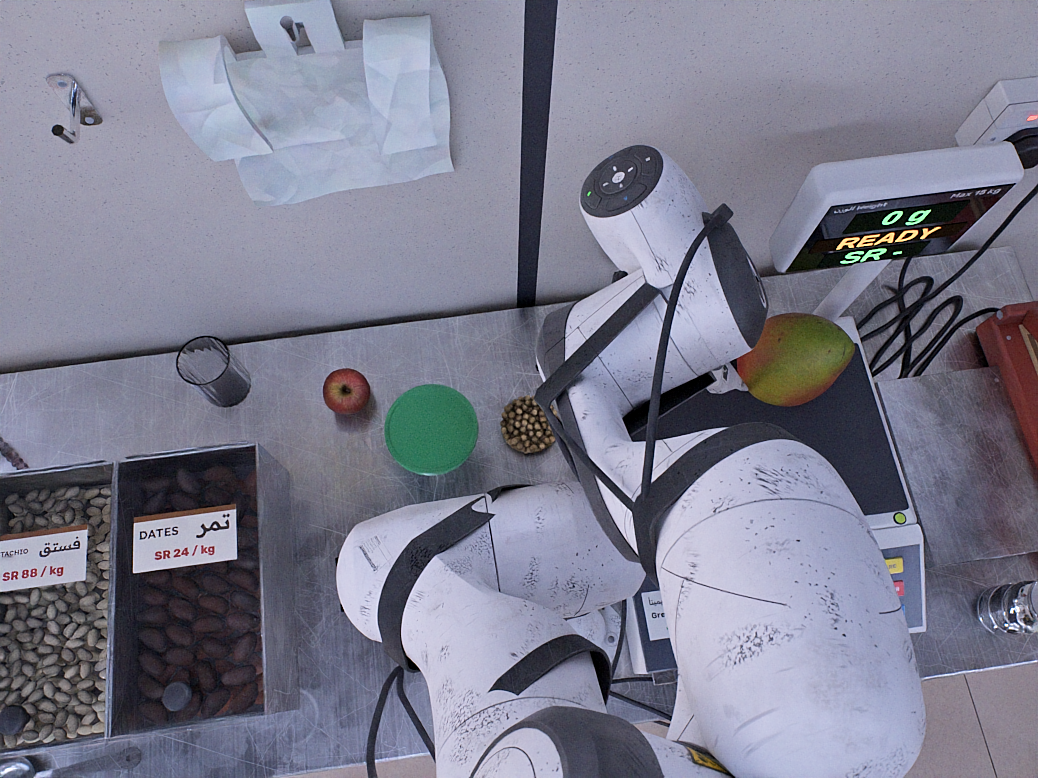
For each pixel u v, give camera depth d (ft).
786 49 2.355
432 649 1.742
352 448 3.377
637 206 1.876
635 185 1.891
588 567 1.970
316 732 3.002
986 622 3.111
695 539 1.245
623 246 1.975
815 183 2.150
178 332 3.523
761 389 2.845
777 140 2.782
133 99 2.182
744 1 2.154
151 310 3.303
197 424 3.415
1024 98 2.603
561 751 0.998
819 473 1.285
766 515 1.200
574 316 2.007
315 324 3.636
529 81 2.329
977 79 2.615
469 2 2.029
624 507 1.488
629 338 1.911
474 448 3.375
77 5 1.877
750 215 3.250
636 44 2.250
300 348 3.533
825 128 2.755
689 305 1.853
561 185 2.859
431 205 2.864
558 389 1.880
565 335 1.990
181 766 2.964
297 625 3.133
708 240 1.900
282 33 1.909
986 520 3.168
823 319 2.735
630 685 3.054
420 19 1.888
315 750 2.981
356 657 3.092
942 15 2.311
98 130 2.275
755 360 2.807
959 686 5.813
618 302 1.943
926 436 3.287
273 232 2.886
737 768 1.078
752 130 2.707
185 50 1.832
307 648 3.104
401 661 1.944
